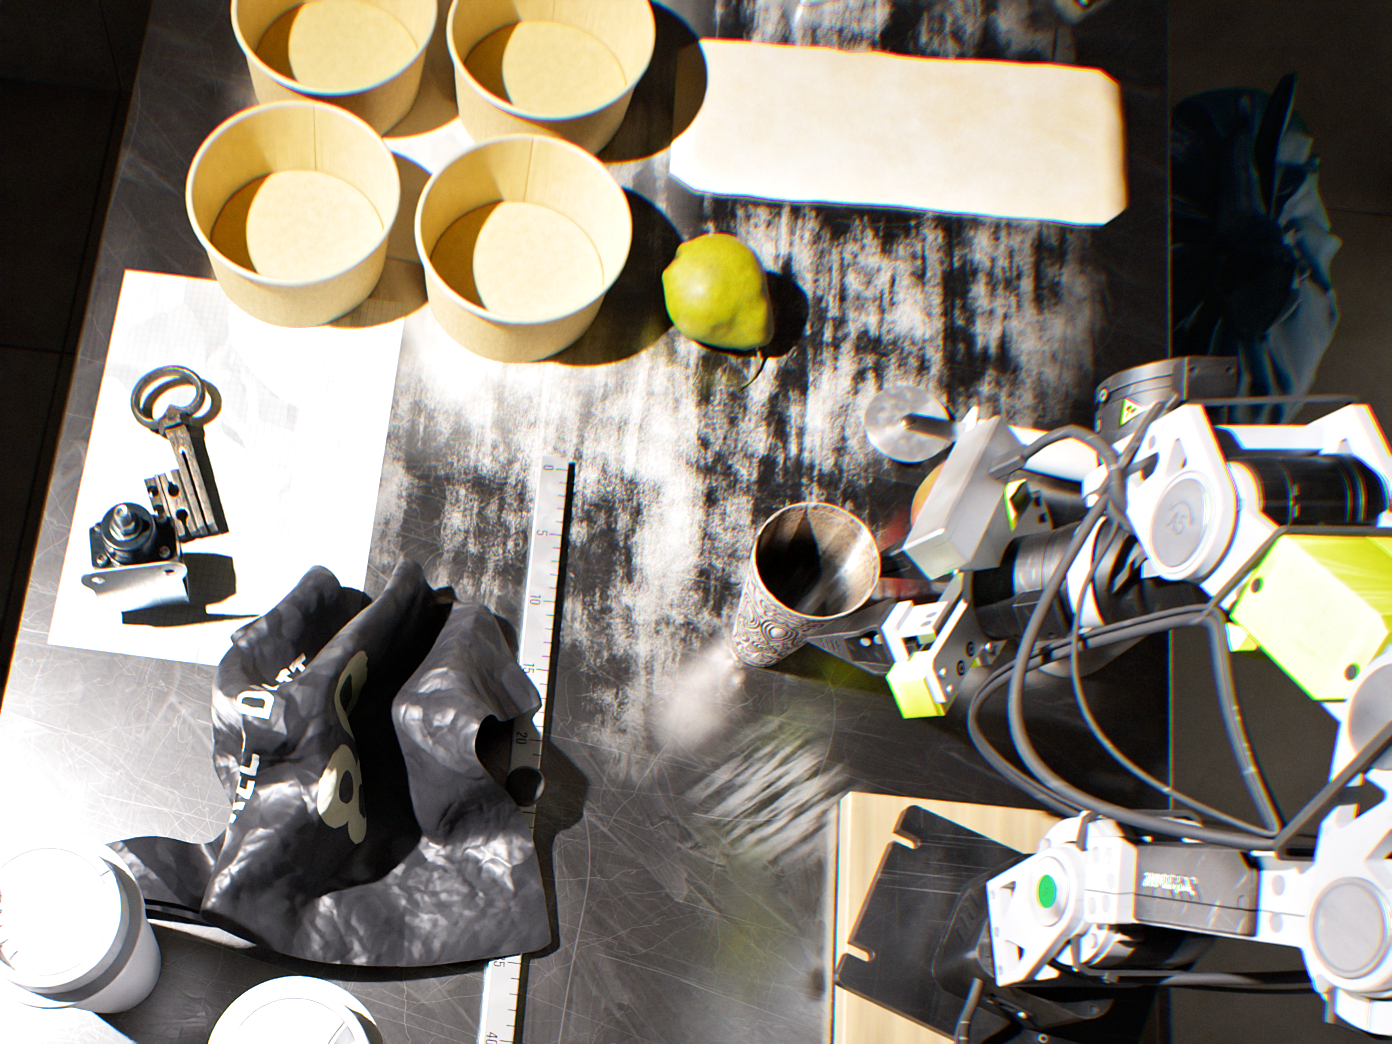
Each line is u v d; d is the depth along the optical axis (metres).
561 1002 0.772
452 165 0.842
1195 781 1.705
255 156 0.881
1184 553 0.523
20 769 0.809
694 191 0.901
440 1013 0.771
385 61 0.919
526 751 0.800
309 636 0.783
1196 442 0.518
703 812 0.798
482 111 0.873
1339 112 1.943
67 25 1.865
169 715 0.816
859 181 0.898
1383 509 0.502
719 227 0.894
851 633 0.680
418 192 0.902
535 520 0.836
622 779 0.803
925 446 0.842
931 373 0.866
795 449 0.854
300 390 0.867
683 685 0.817
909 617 0.665
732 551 0.838
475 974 0.776
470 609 0.809
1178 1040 1.627
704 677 0.818
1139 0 0.935
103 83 1.959
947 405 0.861
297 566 0.837
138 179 0.908
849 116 0.911
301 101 0.851
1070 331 0.873
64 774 0.807
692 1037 0.766
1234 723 0.486
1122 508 0.566
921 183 0.897
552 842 0.794
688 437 0.857
